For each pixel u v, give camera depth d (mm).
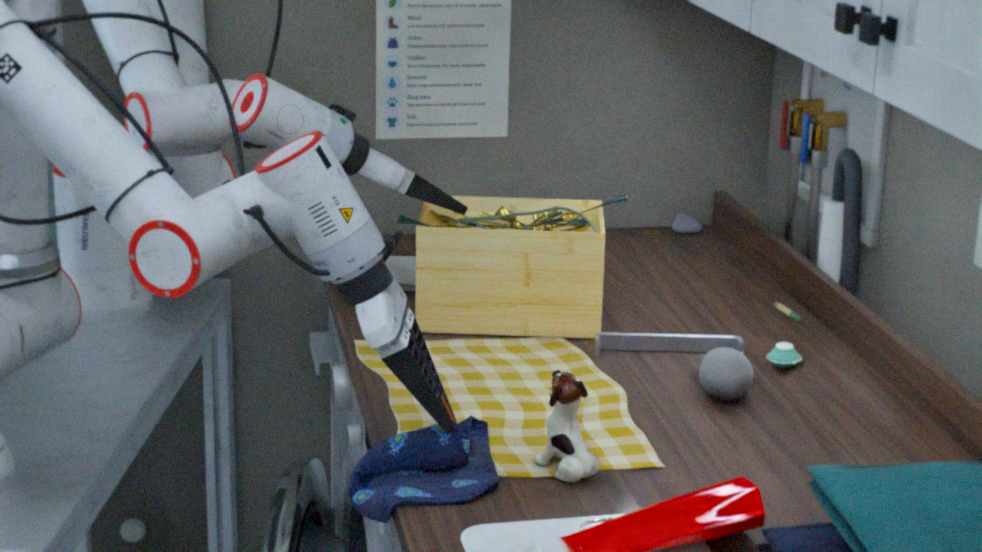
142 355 2251
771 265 2531
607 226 2780
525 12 2639
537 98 2687
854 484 1571
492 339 2239
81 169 1634
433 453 1798
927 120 1462
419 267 2230
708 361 2032
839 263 2410
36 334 1891
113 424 2025
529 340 2239
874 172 2340
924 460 1894
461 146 2689
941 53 1448
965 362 2114
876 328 2157
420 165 2686
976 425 1894
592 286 2228
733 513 1649
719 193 2771
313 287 2717
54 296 1915
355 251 1700
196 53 2390
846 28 1567
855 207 2331
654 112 2732
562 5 2647
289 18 2572
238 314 2707
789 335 2286
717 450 1907
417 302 2245
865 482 1576
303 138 1719
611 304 2395
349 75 2618
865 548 1481
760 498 1667
